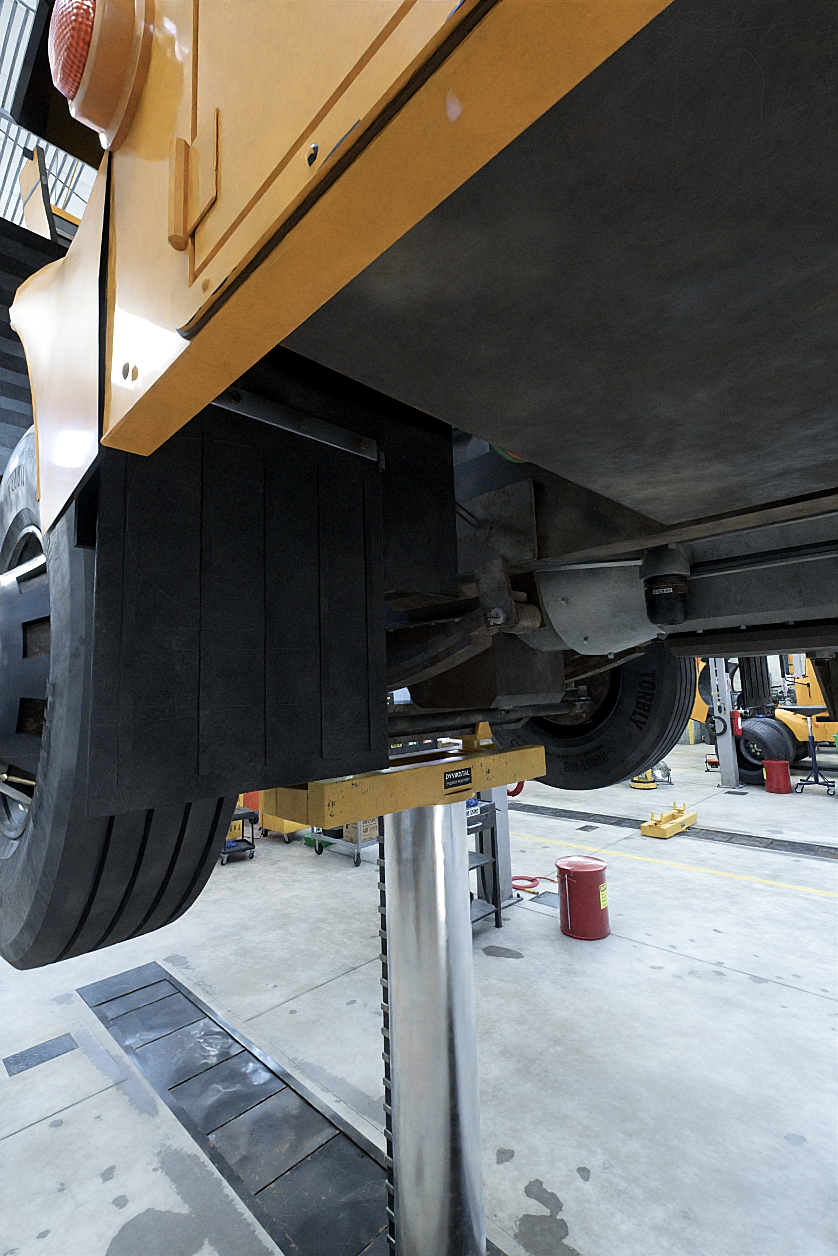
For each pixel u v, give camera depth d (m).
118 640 0.525
